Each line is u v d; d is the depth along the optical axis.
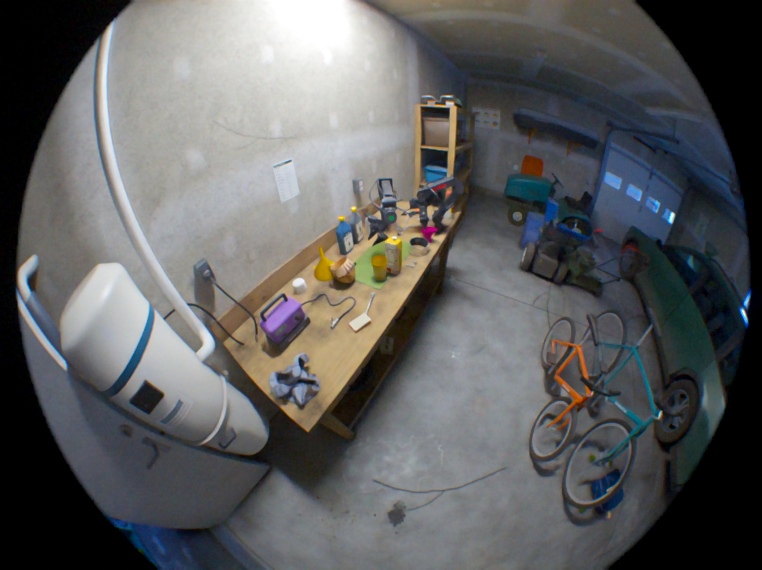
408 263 1.221
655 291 1.181
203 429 0.423
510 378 1.450
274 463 1.008
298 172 0.992
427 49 1.518
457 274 2.466
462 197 3.037
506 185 3.260
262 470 0.898
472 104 3.402
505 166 3.878
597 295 1.964
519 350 1.633
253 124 0.666
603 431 0.793
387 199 1.071
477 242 2.971
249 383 1.051
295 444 1.150
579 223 2.560
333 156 1.161
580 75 1.003
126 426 0.194
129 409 0.197
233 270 0.837
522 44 0.970
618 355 0.860
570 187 3.216
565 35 0.467
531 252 2.204
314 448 1.142
